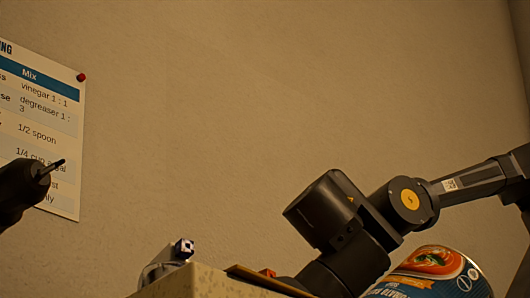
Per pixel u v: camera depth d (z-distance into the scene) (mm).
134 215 1359
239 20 1667
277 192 1561
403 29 1985
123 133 1404
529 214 1354
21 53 1340
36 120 1313
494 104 2100
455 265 939
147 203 1382
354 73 1819
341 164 1691
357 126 1762
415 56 1974
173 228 1395
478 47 2151
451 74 2035
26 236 1236
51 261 1245
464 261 943
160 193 1405
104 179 1350
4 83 1303
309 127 1675
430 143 1888
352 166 1708
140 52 1489
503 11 2292
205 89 1548
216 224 1451
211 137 1515
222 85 1577
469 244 1841
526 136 2134
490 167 1283
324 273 1102
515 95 2173
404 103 1885
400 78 1909
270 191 1552
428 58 2003
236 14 1668
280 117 1637
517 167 1310
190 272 667
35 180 981
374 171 1742
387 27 1950
